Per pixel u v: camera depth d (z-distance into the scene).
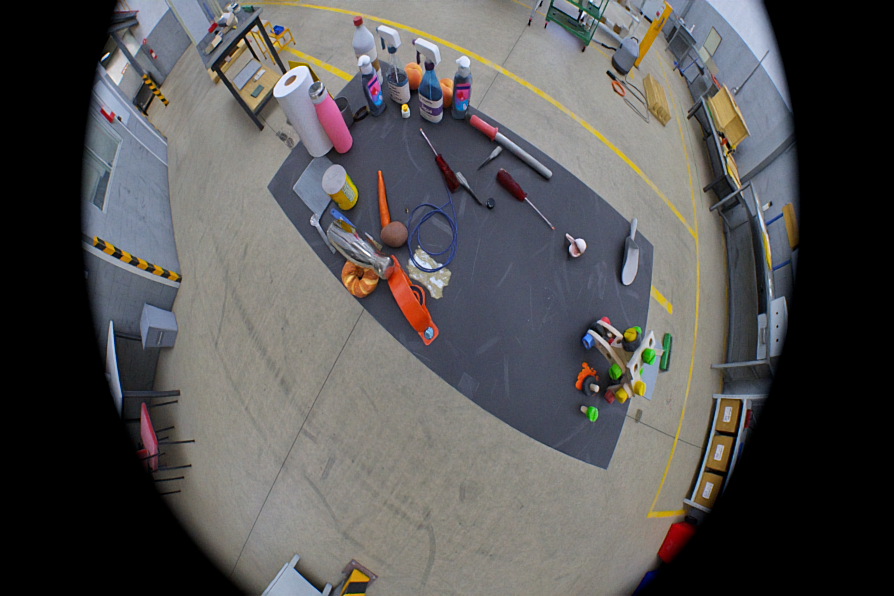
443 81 0.662
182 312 0.972
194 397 0.732
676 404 0.771
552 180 0.619
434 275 0.516
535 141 1.615
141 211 0.770
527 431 0.379
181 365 0.793
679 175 1.586
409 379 1.030
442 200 0.589
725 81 1.358
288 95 0.433
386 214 0.546
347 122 0.664
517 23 2.352
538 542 0.589
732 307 0.827
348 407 0.951
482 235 0.554
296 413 0.897
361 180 0.610
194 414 0.670
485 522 0.697
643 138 1.733
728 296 0.986
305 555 0.463
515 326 0.472
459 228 0.561
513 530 0.655
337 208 0.577
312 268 1.231
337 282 1.208
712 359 0.798
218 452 0.622
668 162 1.641
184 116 1.989
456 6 2.462
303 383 0.973
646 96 2.038
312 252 1.269
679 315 1.048
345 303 1.166
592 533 0.527
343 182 0.493
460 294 0.501
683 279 1.157
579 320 0.470
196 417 0.667
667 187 1.512
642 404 0.856
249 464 0.675
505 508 0.728
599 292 0.493
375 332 1.115
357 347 1.079
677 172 1.599
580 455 0.337
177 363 0.784
